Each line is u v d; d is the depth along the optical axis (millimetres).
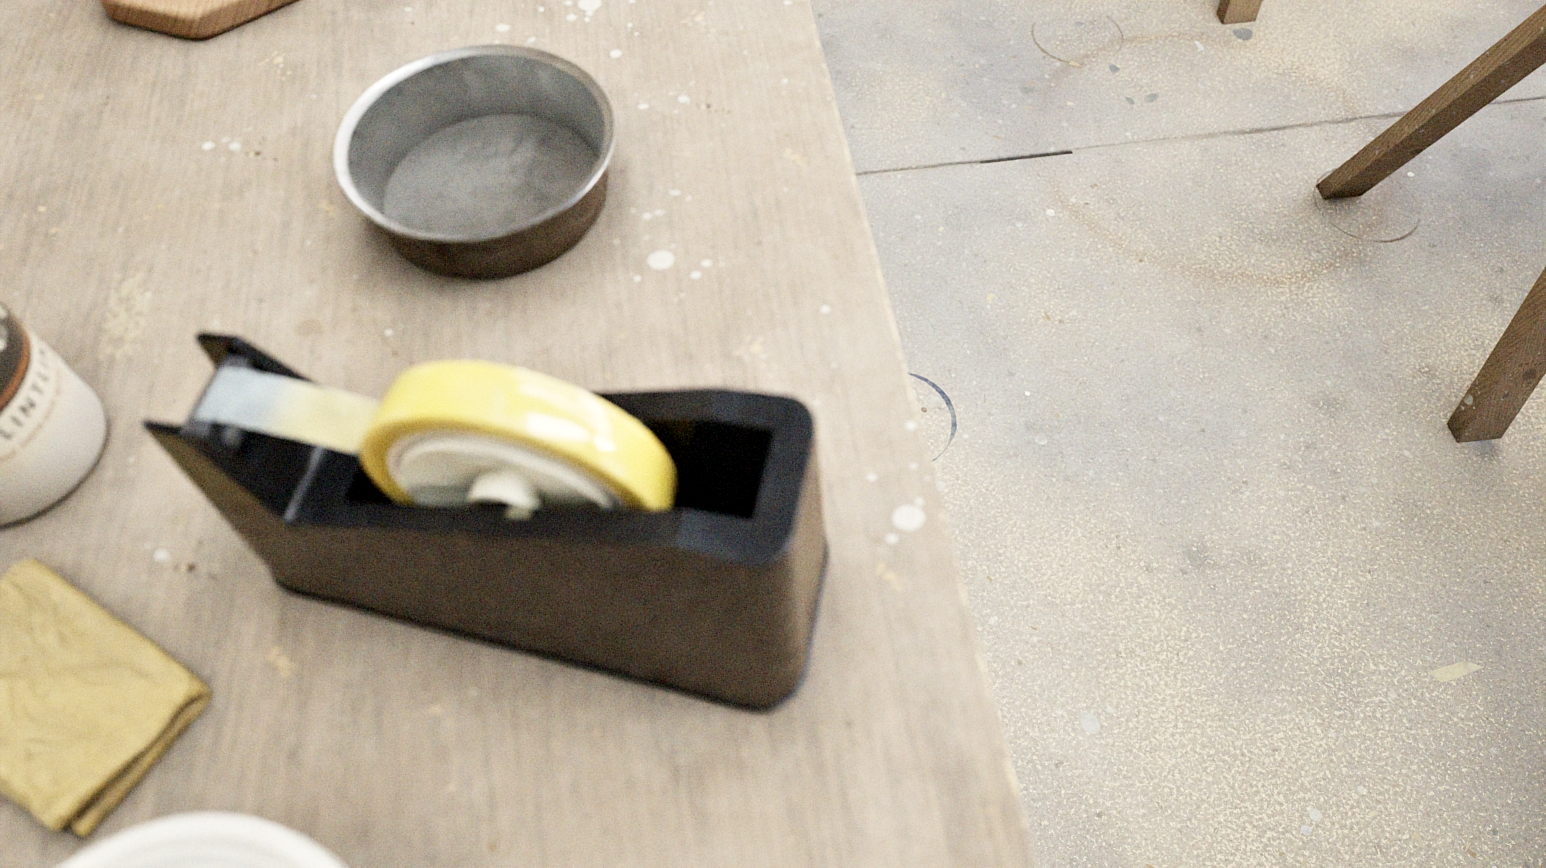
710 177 506
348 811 350
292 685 373
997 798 351
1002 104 1783
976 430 1435
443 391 290
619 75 546
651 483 308
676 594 307
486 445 294
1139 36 1876
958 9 1919
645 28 566
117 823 348
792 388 440
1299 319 1534
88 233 489
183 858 255
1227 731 1214
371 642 382
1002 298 1558
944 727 364
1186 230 1628
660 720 366
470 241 440
